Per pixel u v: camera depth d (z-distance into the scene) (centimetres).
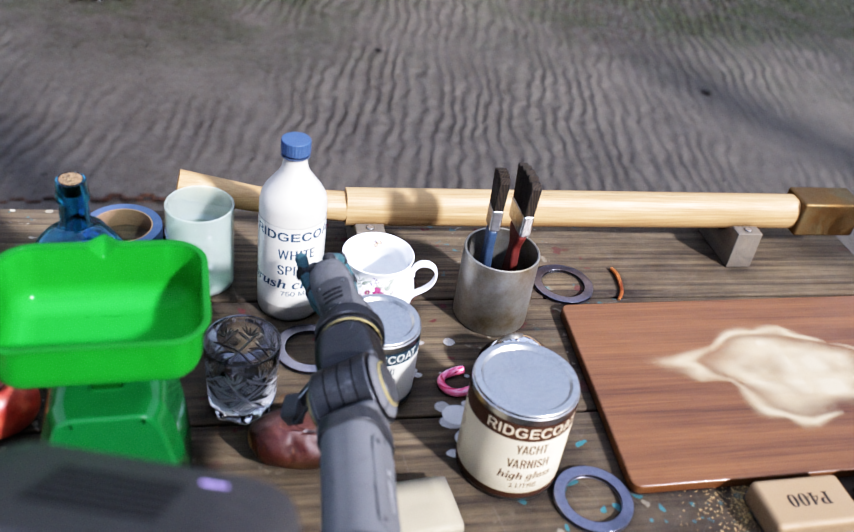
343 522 60.6
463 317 111.9
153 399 77.9
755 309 120.7
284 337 105.9
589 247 130.8
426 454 94.4
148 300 81.0
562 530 88.5
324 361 77.4
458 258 124.5
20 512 31.0
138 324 78.9
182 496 35.3
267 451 87.3
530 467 87.9
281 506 37.7
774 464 97.5
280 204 99.7
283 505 38.0
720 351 112.4
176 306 81.2
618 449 96.7
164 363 70.7
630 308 117.5
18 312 77.3
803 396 107.1
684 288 125.2
